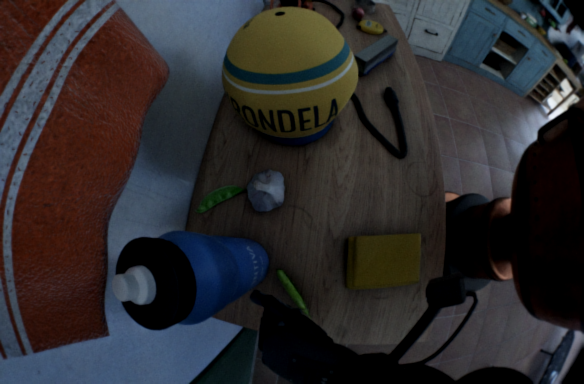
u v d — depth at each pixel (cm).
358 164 29.8
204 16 25.2
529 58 56.1
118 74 9.1
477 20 69.6
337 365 10.3
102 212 10.0
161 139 23.9
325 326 24.1
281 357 12.4
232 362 58.0
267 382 86.5
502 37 77.8
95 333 8.0
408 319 22.1
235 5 33.3
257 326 25.5
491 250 26.5
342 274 25.9
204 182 33.1
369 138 30.7
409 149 29.1
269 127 22.8
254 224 29.8
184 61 24.6
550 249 7.9
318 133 30.2
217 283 11.8
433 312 8.5
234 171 32.7
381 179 28.6
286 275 26.5
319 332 13.3
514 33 50.9
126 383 13.7
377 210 27.5
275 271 27.5
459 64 123.6
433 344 76.1
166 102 23.3
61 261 6.5
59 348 6.9
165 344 24.4
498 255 25.6
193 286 10.1
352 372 8.7
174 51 21.8
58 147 5.9
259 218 29.9
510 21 44.6
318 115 20.7
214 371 39.7
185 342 30.4
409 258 22.9
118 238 18.0
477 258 30.6
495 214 28.2
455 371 63.1
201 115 32.4
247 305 26.6
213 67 32.6
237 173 32.5
